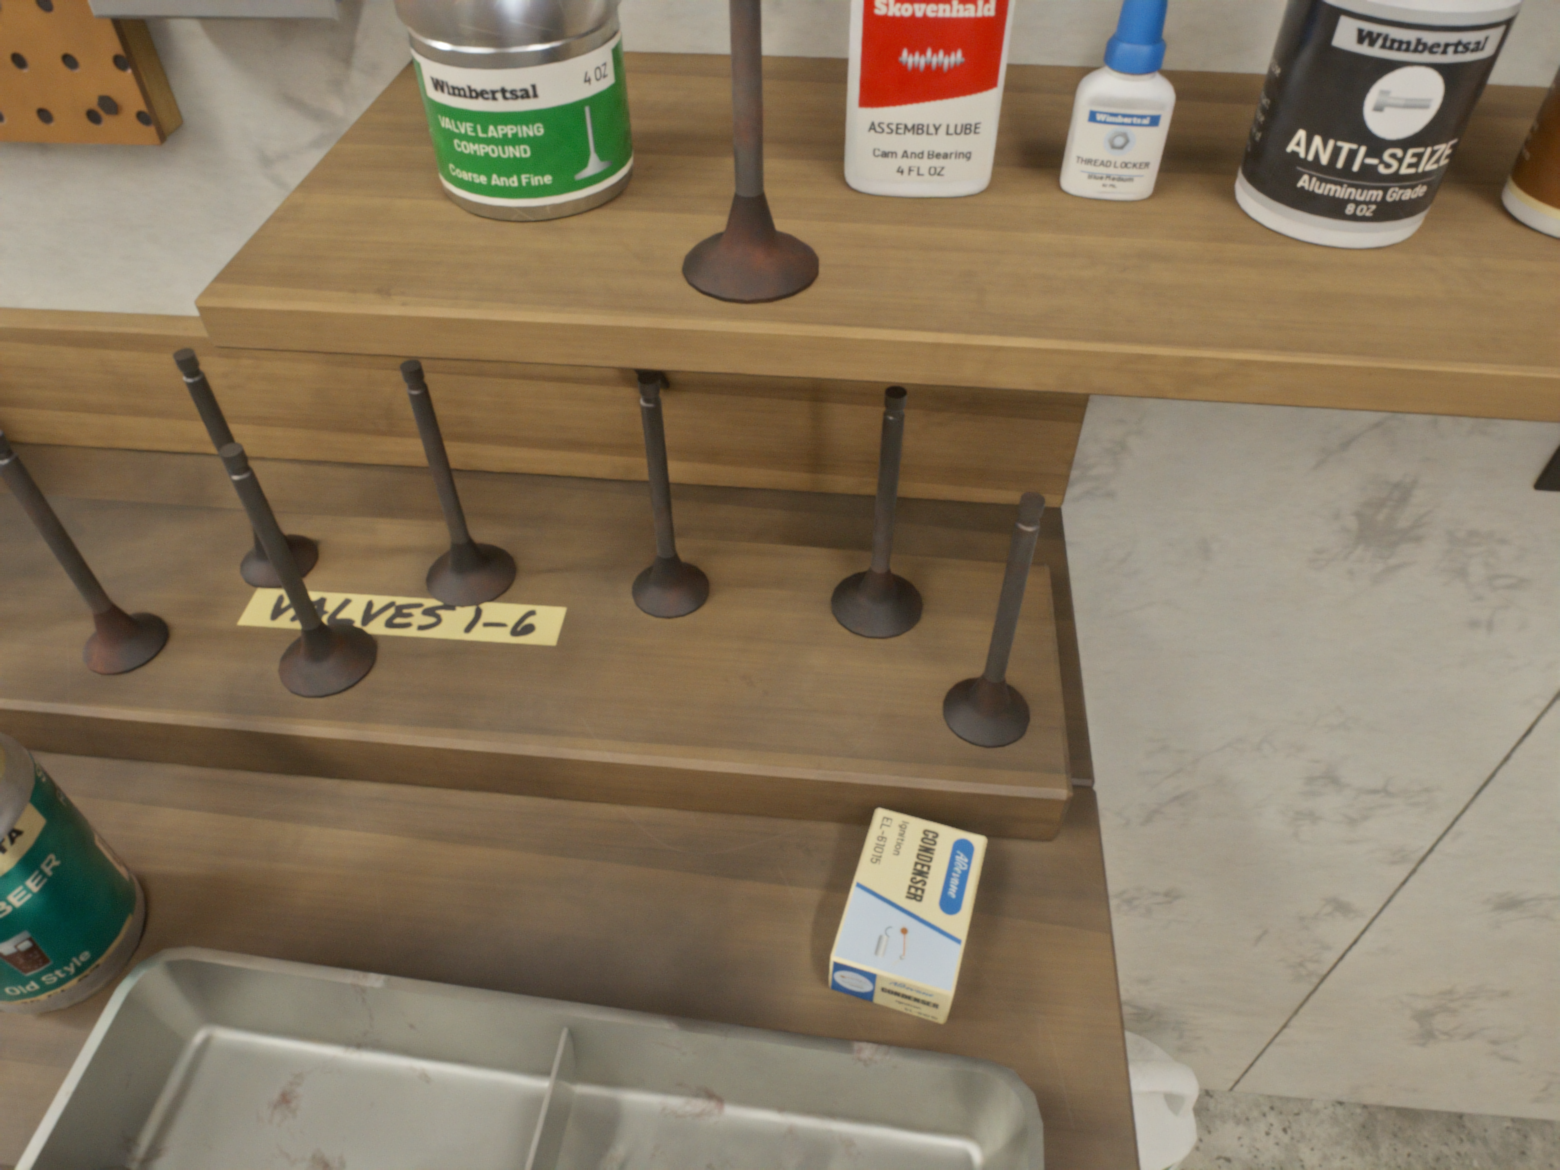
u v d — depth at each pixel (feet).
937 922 1.359
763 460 2.029
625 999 1.387
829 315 1.069
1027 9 1.483
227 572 1.761
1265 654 2.350
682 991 1.394
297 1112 1.287
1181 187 1.258
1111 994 1.386
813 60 1.542
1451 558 2.101
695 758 1.498
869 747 1.509
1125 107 1.156
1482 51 1.009
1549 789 2.582
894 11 1.095
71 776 1.632
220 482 2.113
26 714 1.584
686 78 1.498
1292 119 1.105
